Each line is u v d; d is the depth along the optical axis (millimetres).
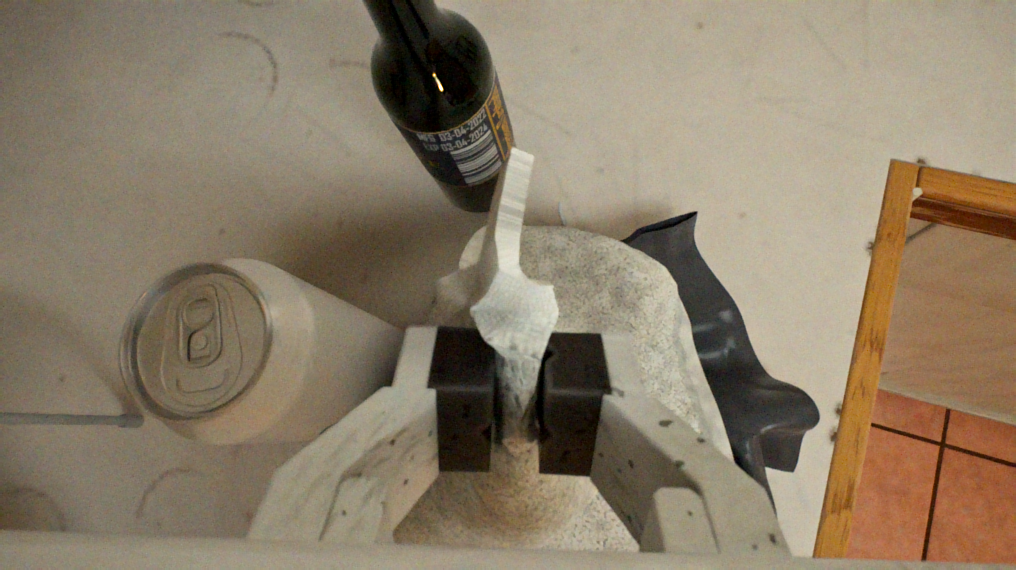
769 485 292
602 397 89
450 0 421
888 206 346
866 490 1127
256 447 366
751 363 334
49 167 436
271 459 363
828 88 367
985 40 361
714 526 69
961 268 493
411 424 85
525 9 411
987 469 1107
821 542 311
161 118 432
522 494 123
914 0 373
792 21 381
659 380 303
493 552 58
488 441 94
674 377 305
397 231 386
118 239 414
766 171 361
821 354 333
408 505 91
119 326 398
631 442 84
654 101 382
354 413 82
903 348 779
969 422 1129
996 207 339
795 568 57
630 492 88
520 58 402
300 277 388
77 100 447
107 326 399
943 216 366
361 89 414
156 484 369
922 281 542
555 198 376
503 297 89
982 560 1075
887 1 375
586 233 303
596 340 99
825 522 313
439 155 298
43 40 465
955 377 888
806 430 294
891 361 861
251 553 56
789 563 58
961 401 1027
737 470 76
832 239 346
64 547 56
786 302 342
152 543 57
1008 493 1094
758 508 71
